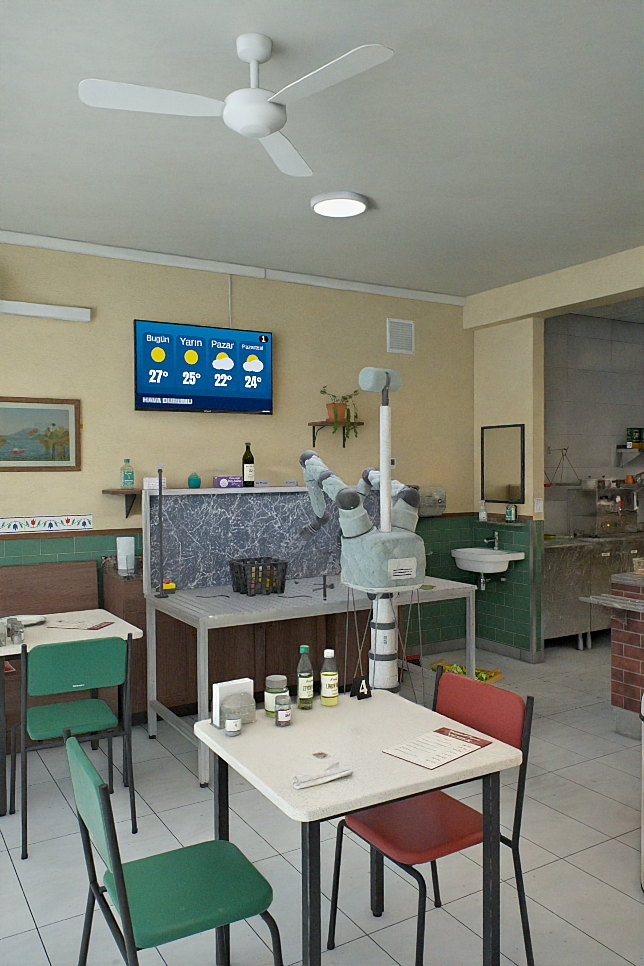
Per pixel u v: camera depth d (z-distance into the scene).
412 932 2.460
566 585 6.042
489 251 4.877
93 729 3.132
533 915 2.549
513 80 2.716
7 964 2.315
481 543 6.245
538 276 5.512
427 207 4.041
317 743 2.109
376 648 3.745
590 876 2.789
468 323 6.157
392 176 3.606
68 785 3.621
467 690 2.439
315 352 5.503
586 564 6.160
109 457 4.745
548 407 6.753
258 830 3.159
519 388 5.853
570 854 2.948
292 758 2.002
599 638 6.623
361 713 2.364
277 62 2.584
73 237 4.524
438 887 2.594
